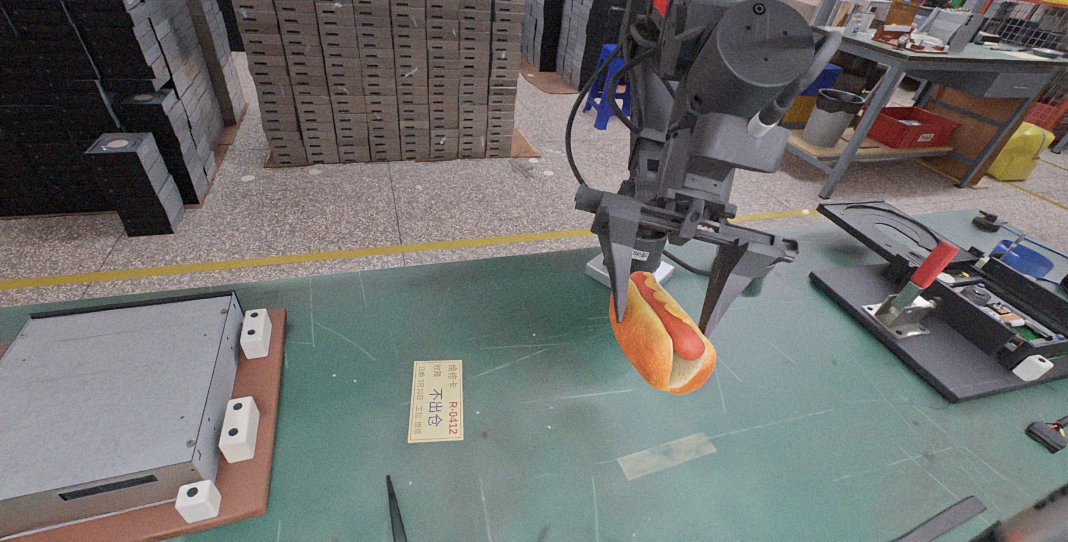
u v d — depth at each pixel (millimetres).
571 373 446
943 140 2867
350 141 2253
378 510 330
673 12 373
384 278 529
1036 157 2961
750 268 326
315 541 311
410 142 2357
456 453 370
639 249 517
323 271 1659
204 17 2215
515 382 431
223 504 310
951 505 377
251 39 1879
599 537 331
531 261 583
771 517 354
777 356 493
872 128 2882
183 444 300
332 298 495
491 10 2158
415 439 376
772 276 609
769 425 421
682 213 346
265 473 329
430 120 2310
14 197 1682
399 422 387
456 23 2065
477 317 494
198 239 1732
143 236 1714
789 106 231
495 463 367
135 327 370
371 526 321
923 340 515
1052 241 2417
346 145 2266
